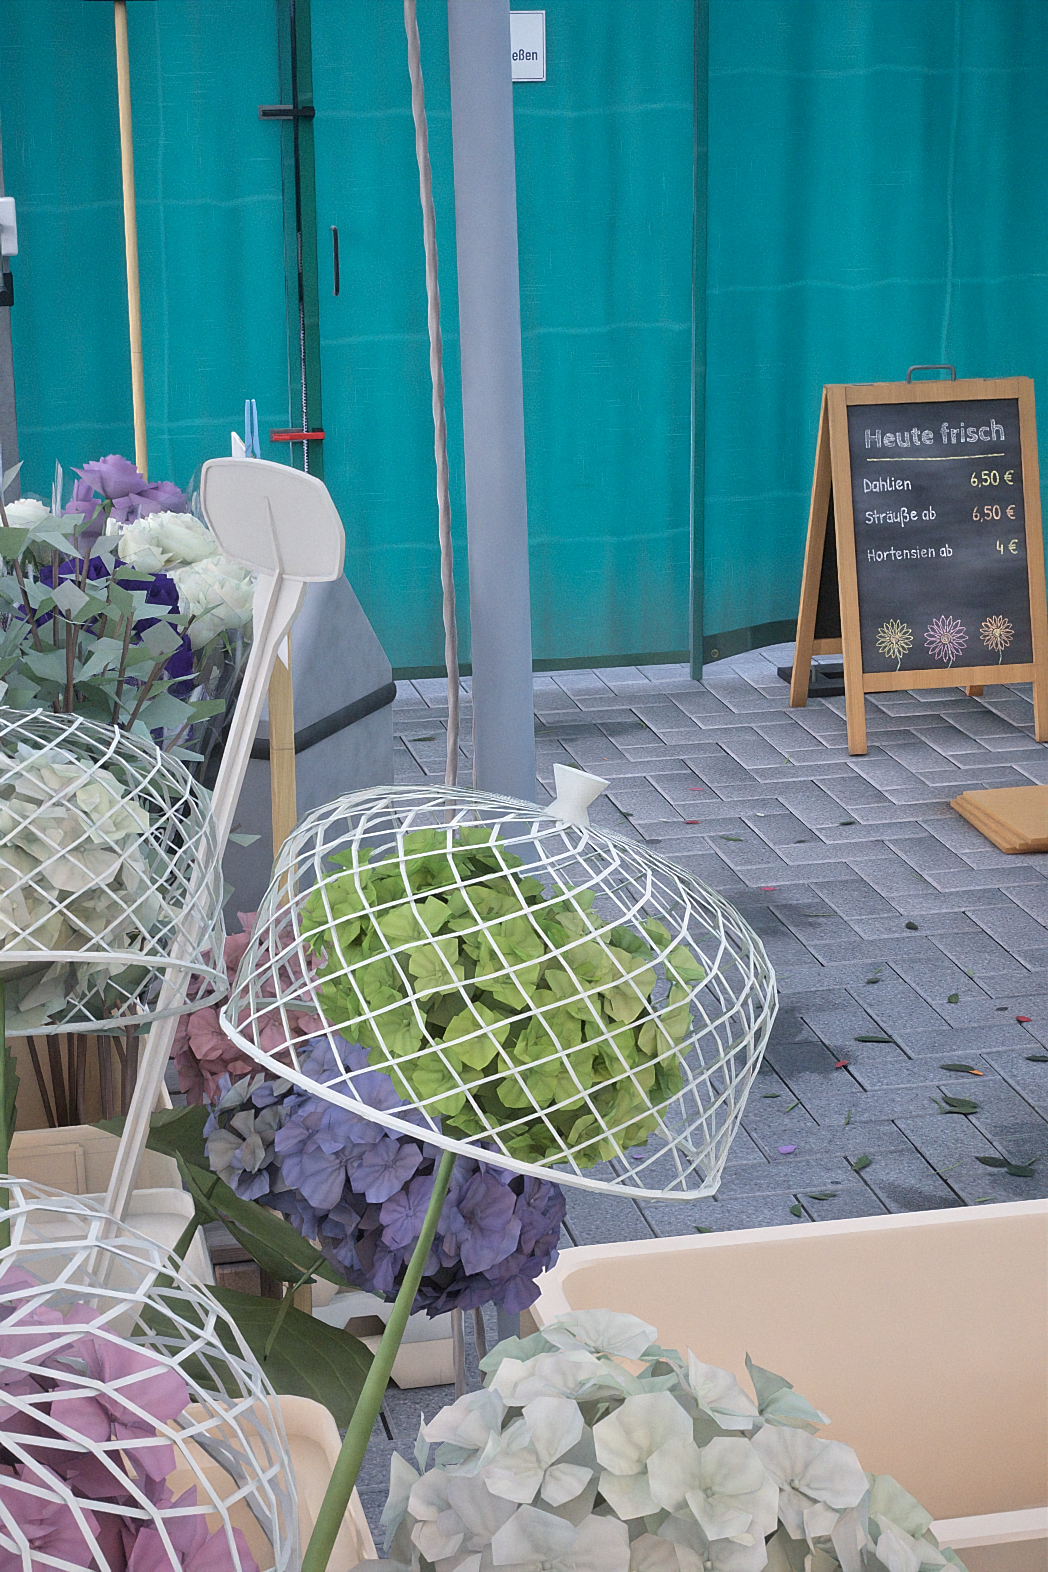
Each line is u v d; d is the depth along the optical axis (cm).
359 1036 72.7
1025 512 621.5
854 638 613.9
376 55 626.2
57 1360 49.4
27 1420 47.0
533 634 669.6
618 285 651.5
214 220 628.3
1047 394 681.0
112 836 79.3
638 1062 72.5
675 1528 50.2
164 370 636.7
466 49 231.6
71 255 624.4
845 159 657.4
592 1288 166.6
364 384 644.9
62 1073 156.7
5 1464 48.7
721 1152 73.1
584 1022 69.9
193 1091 121.6
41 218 621.0
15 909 79.3
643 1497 50.1
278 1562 45.1
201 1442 52.6
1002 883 530.8
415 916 70.1
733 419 666.5
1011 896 524.0
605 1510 51.2
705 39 639.1
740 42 643.4
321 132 627.9
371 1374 74.1
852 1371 171.3
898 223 662.0
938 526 618.0
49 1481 42.8
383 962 69.3
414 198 635.9
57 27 610.8
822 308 666.4
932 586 617.9
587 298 651.0
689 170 647.6
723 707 655.5
